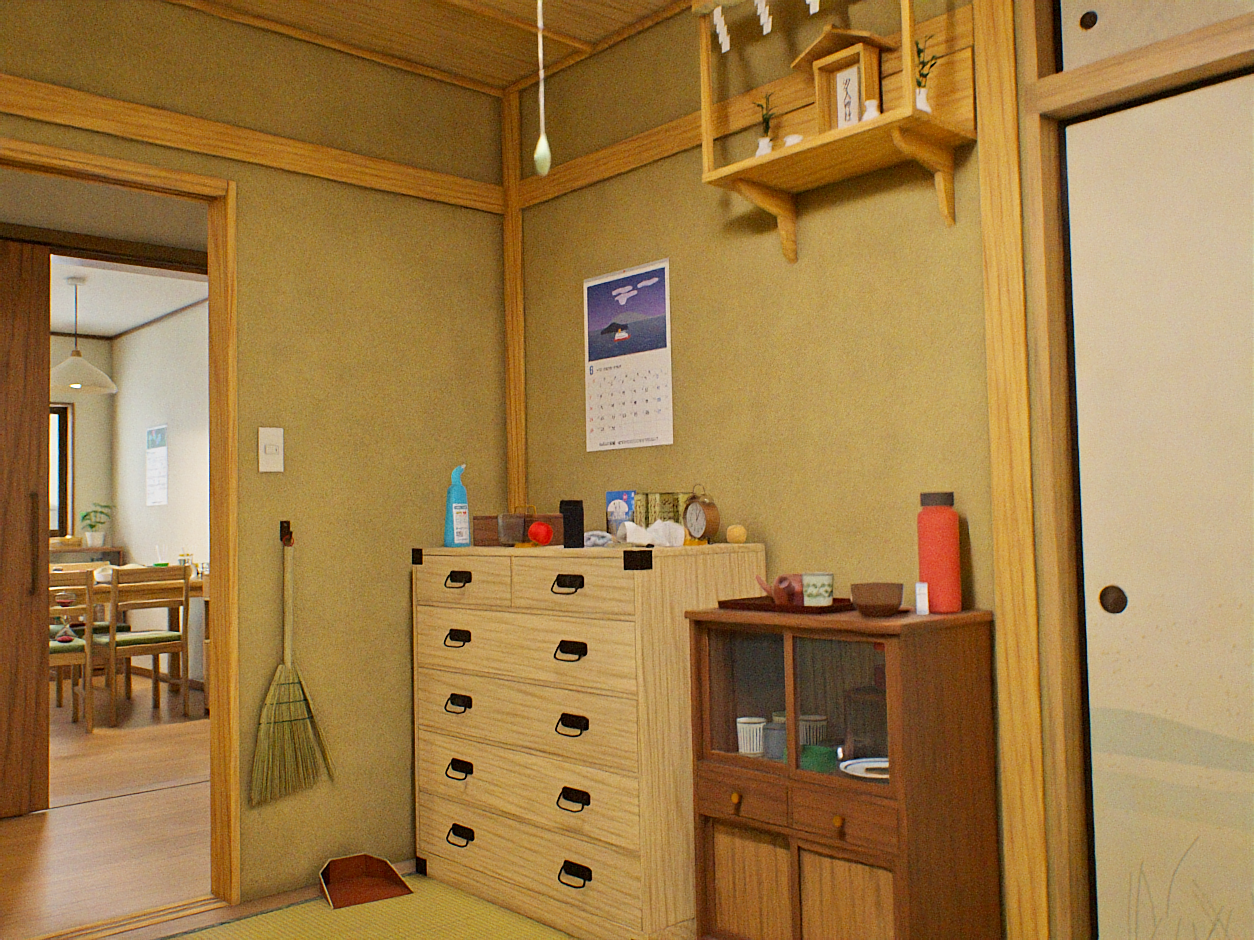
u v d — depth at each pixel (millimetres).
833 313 2671
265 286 3084
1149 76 2126
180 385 7161
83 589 5835
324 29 3186
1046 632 2261
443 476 3444
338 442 3210
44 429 4005
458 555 3050
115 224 4250
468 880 2986
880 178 2578
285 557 3056
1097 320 2275
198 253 4402
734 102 2897
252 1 3006
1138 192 2218
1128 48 2237
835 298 2668
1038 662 2268
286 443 3103
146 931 2754
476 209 3567
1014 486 2308
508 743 2864
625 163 3205
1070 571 2285
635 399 3177
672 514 2843
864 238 2609
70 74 2767
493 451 3576
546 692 2752
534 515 3027
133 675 7643
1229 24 2022
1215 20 2116
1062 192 2333
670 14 3083
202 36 2998
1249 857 2050
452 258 3506
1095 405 2276
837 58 2554
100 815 3891
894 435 2540
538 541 2871
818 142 2398
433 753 3120
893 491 2539
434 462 3425
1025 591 2287
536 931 2699
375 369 3303
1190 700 2130
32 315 3997
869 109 2365
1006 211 2331
